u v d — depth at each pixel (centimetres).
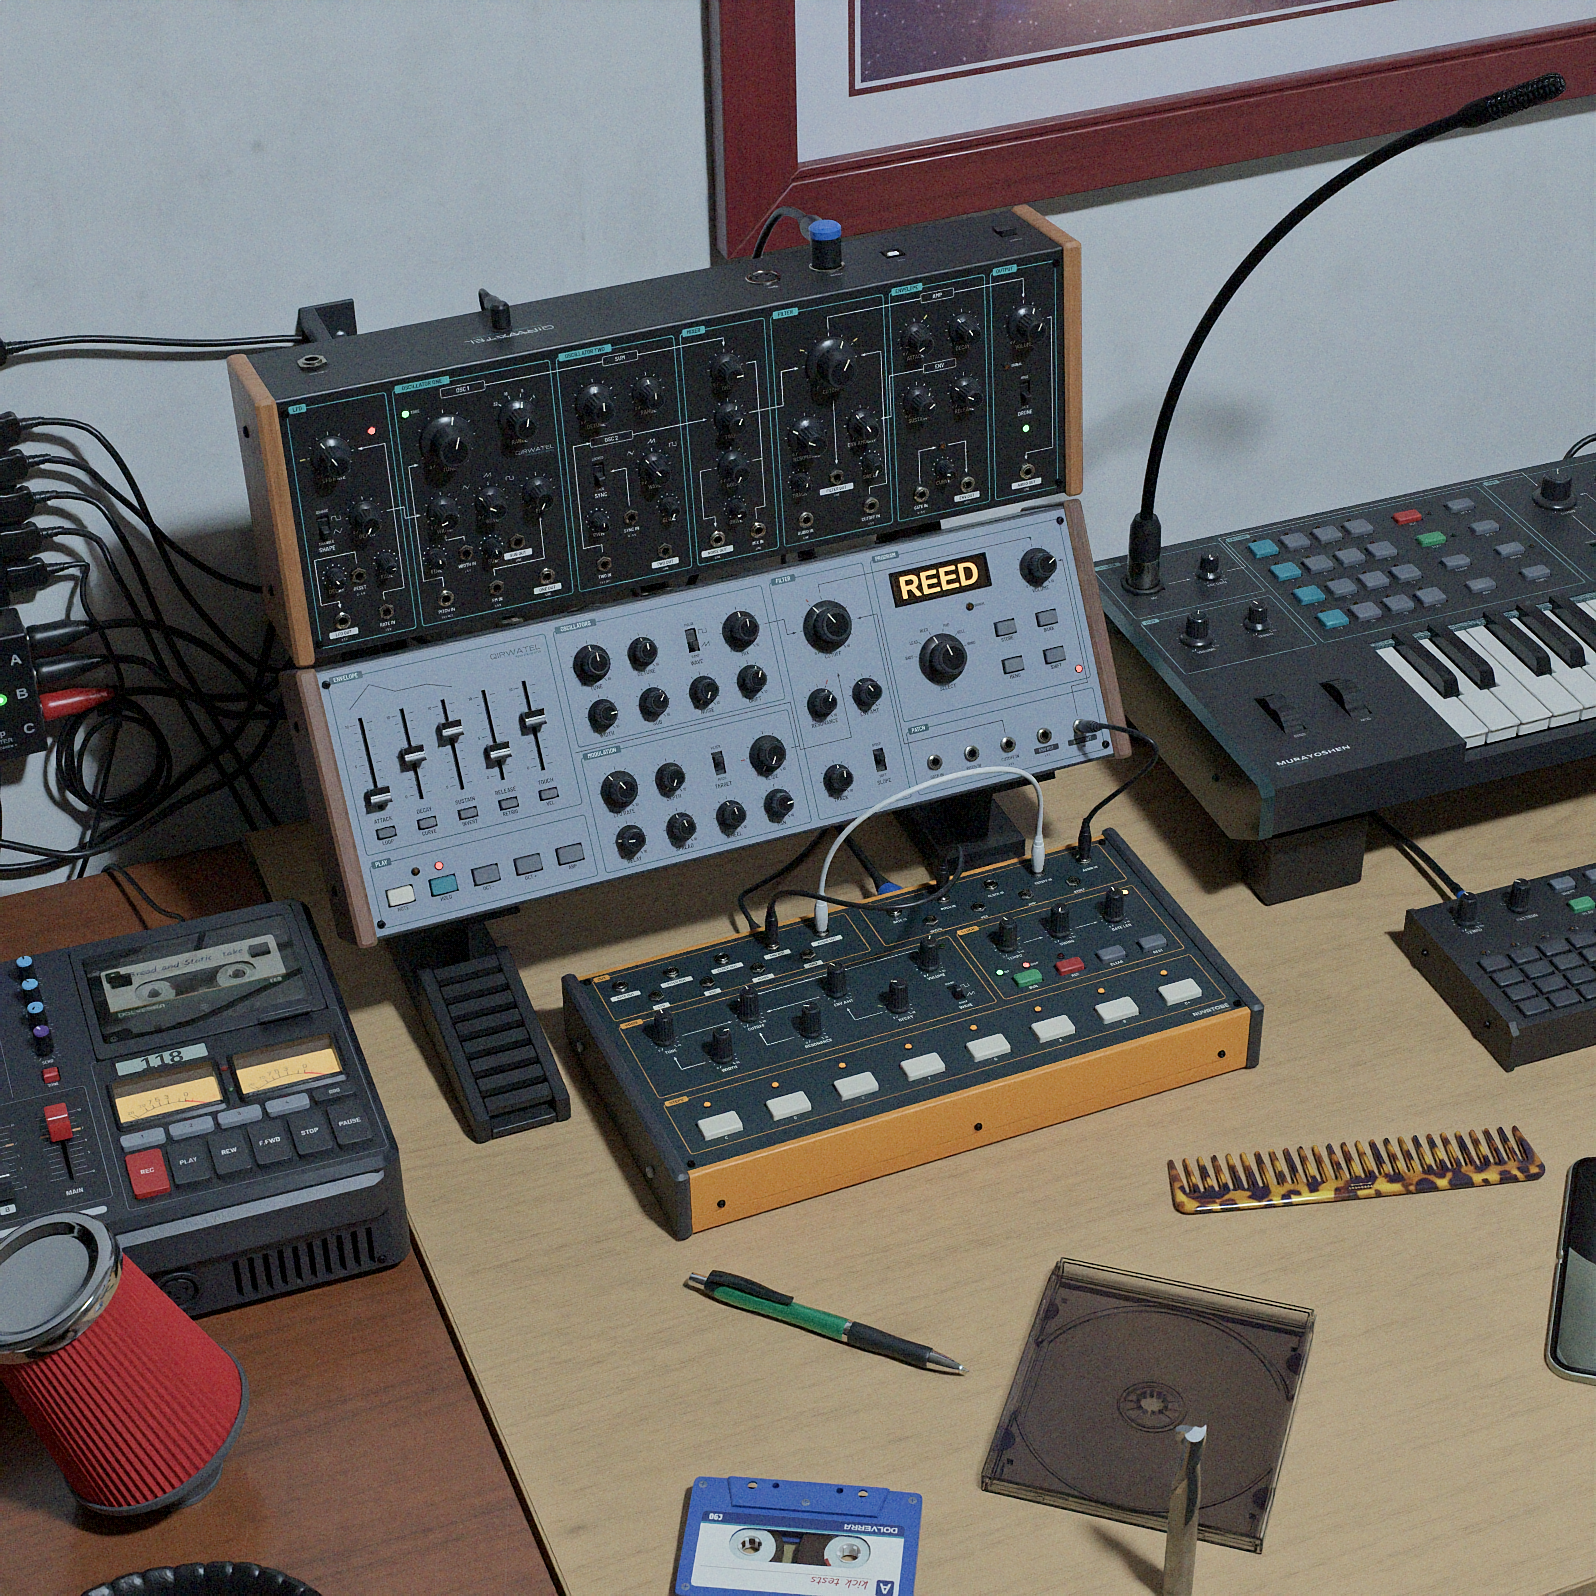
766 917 158.5
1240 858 171.9
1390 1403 138.8
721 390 150.5
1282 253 186.5
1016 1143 153.2
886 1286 145.3
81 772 172.0
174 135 156.1
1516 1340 141.8
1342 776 161.5
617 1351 142.1
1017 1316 143.5
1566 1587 130.3
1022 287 154.1
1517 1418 138.0
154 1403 129.3
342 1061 147.3
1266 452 194.7
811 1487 133.7
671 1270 146.3
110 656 168.1
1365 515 183.0
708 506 153.2
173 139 156.2
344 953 166.2
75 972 153.2
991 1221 148.7
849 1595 129.3
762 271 152.9
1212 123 176.7
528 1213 149.6
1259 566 178.5
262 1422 138.9
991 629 160.4
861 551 158.0
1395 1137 153.1
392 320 166.5
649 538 152.8
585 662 152.5
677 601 155.1
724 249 169.7
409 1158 153.0
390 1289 145.6
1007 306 154.3
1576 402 202.3
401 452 145.7
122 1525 134.2
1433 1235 147.5
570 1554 132.5
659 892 170.2
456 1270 146.6
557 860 153.9
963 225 157.3
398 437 145.3
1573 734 166.1
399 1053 159.5
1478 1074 156.8
